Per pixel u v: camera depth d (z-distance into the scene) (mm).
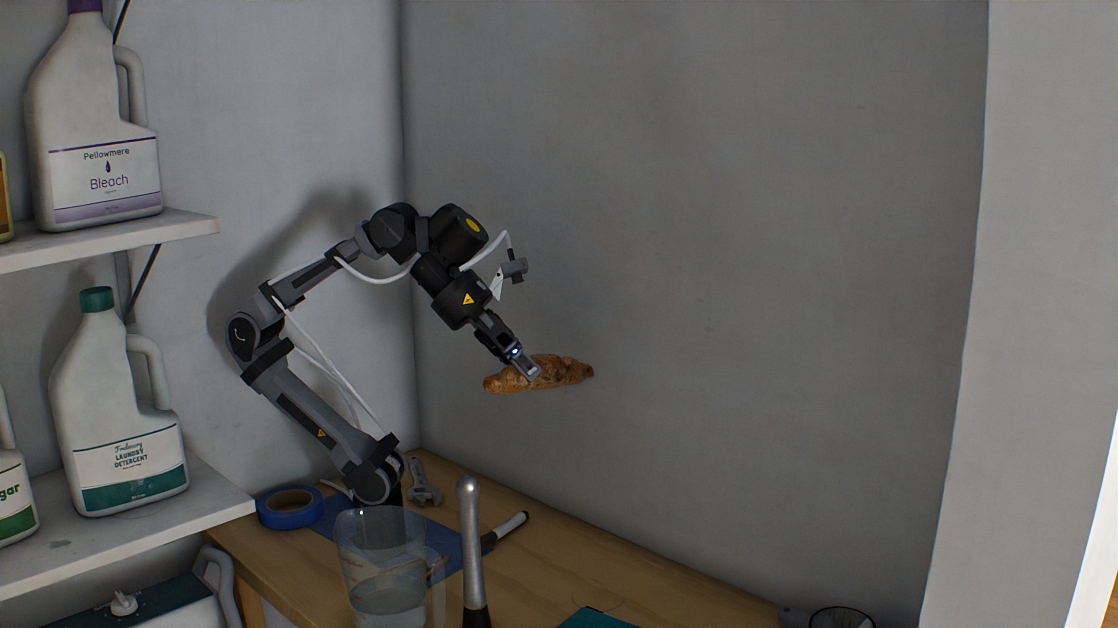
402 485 1518
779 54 979
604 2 1138
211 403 1339
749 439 1136
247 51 1258
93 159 937
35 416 1123
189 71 1197
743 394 1127
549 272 1328
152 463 1060
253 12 1249
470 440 1565
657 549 1298
